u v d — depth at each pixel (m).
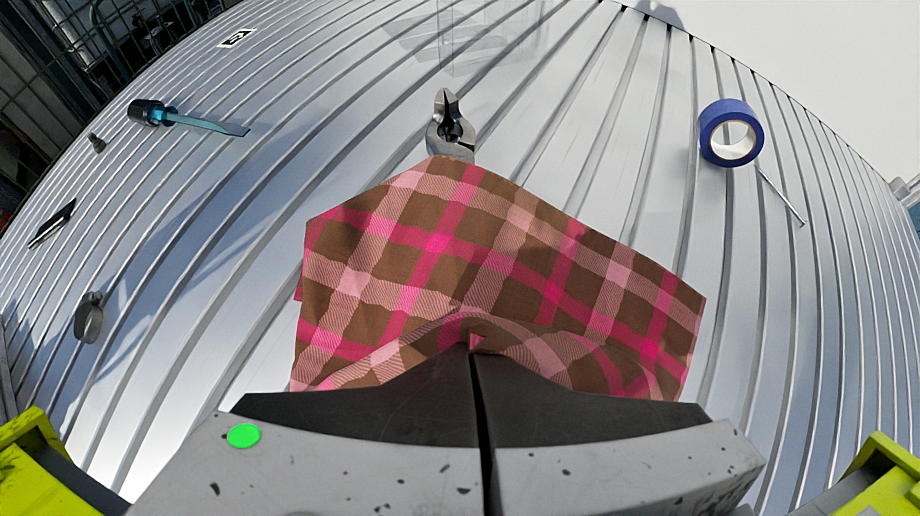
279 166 0.226
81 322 0.154
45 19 0.761
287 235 0.193
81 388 0.134
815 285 0.173
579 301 0.170
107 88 1.283
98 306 0.164
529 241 0.174
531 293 0.159
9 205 1.163
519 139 0.229
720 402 0.142
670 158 0.226
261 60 0.306
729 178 0.228
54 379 0.132
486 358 0.080
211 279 0.179
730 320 0.165
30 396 0.120
